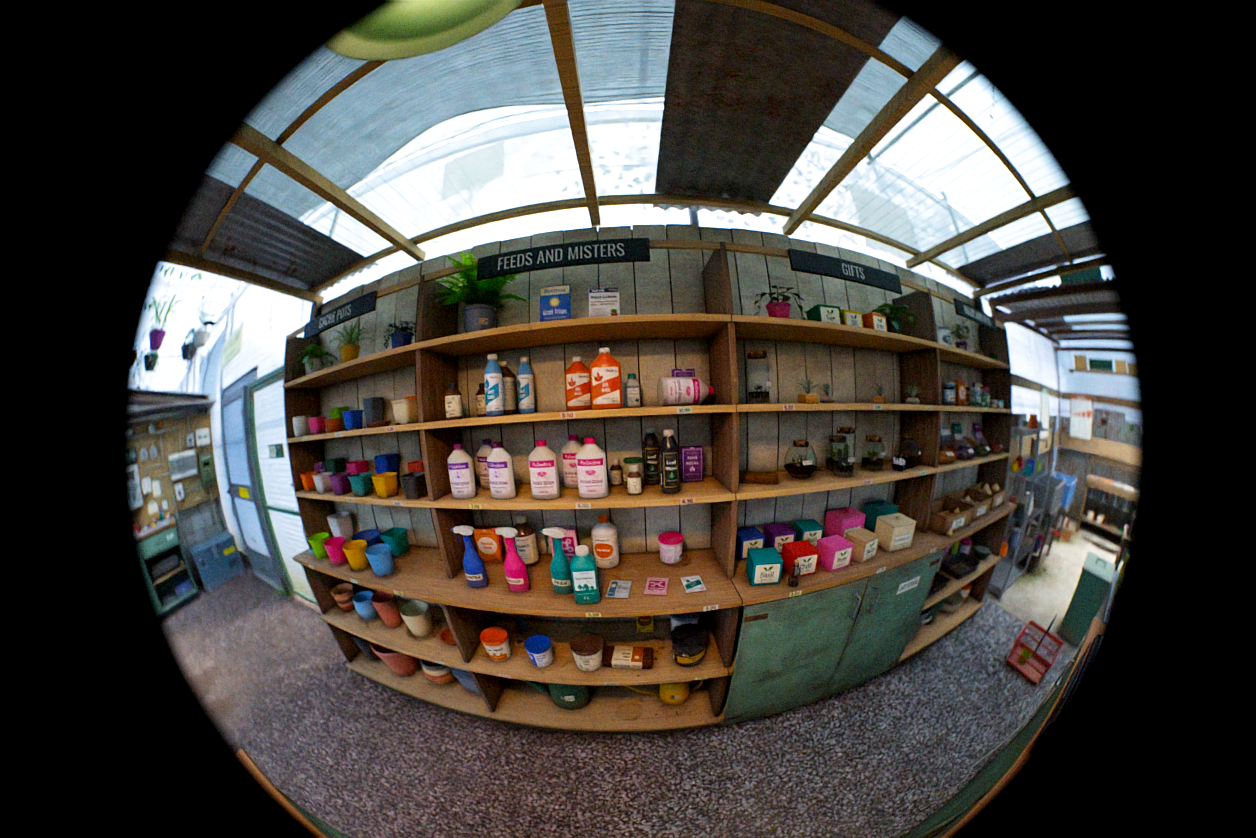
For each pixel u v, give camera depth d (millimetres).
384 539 1128
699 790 687
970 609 1055
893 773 405
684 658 1008
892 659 982
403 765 574
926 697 720
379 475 1035
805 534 1155
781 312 998
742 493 986
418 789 475
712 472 1247
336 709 689
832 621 915
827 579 914
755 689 955
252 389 1204
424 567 1090
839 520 1158
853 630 928
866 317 1011
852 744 692
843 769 573
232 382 1227
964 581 980
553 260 875
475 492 1055
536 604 918
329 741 447
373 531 1263
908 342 938
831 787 504
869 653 959
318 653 1025
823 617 909
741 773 740
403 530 1236
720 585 996
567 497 1041
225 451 1257
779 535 1149
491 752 838
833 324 911
